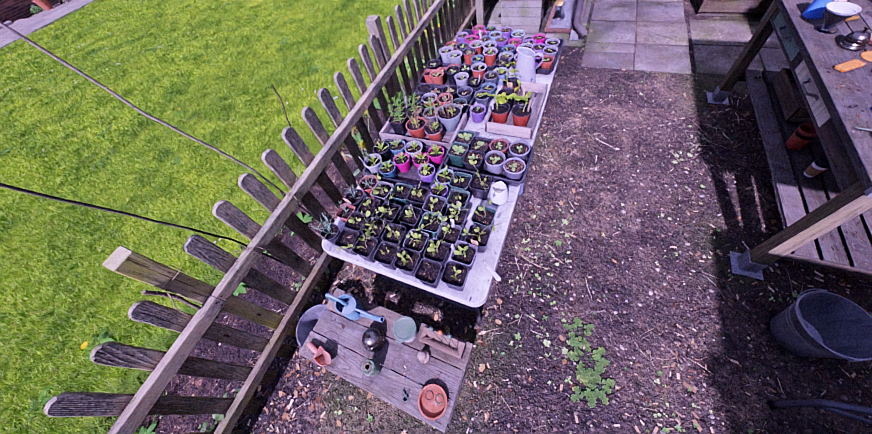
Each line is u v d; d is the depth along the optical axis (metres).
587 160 2.263
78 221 2.814
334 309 1.437
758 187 1.898
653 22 3.211
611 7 3.543
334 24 4.604
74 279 2.373
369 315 1.290
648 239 1.827
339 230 1.289
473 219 1.202
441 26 2.885
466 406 1.484
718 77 2.556
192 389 1.748
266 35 4.694
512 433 1.390
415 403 1.155
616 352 1.512
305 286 1.753
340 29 4.443
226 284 1.261
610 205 2.007
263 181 2.729
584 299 1.687
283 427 1.558
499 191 1.320
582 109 2.598
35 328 2.149
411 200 1.300
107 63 5.308
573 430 1.359
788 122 1.852
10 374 1.962
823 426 1.218
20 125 4.419
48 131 4.118
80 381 1.880
